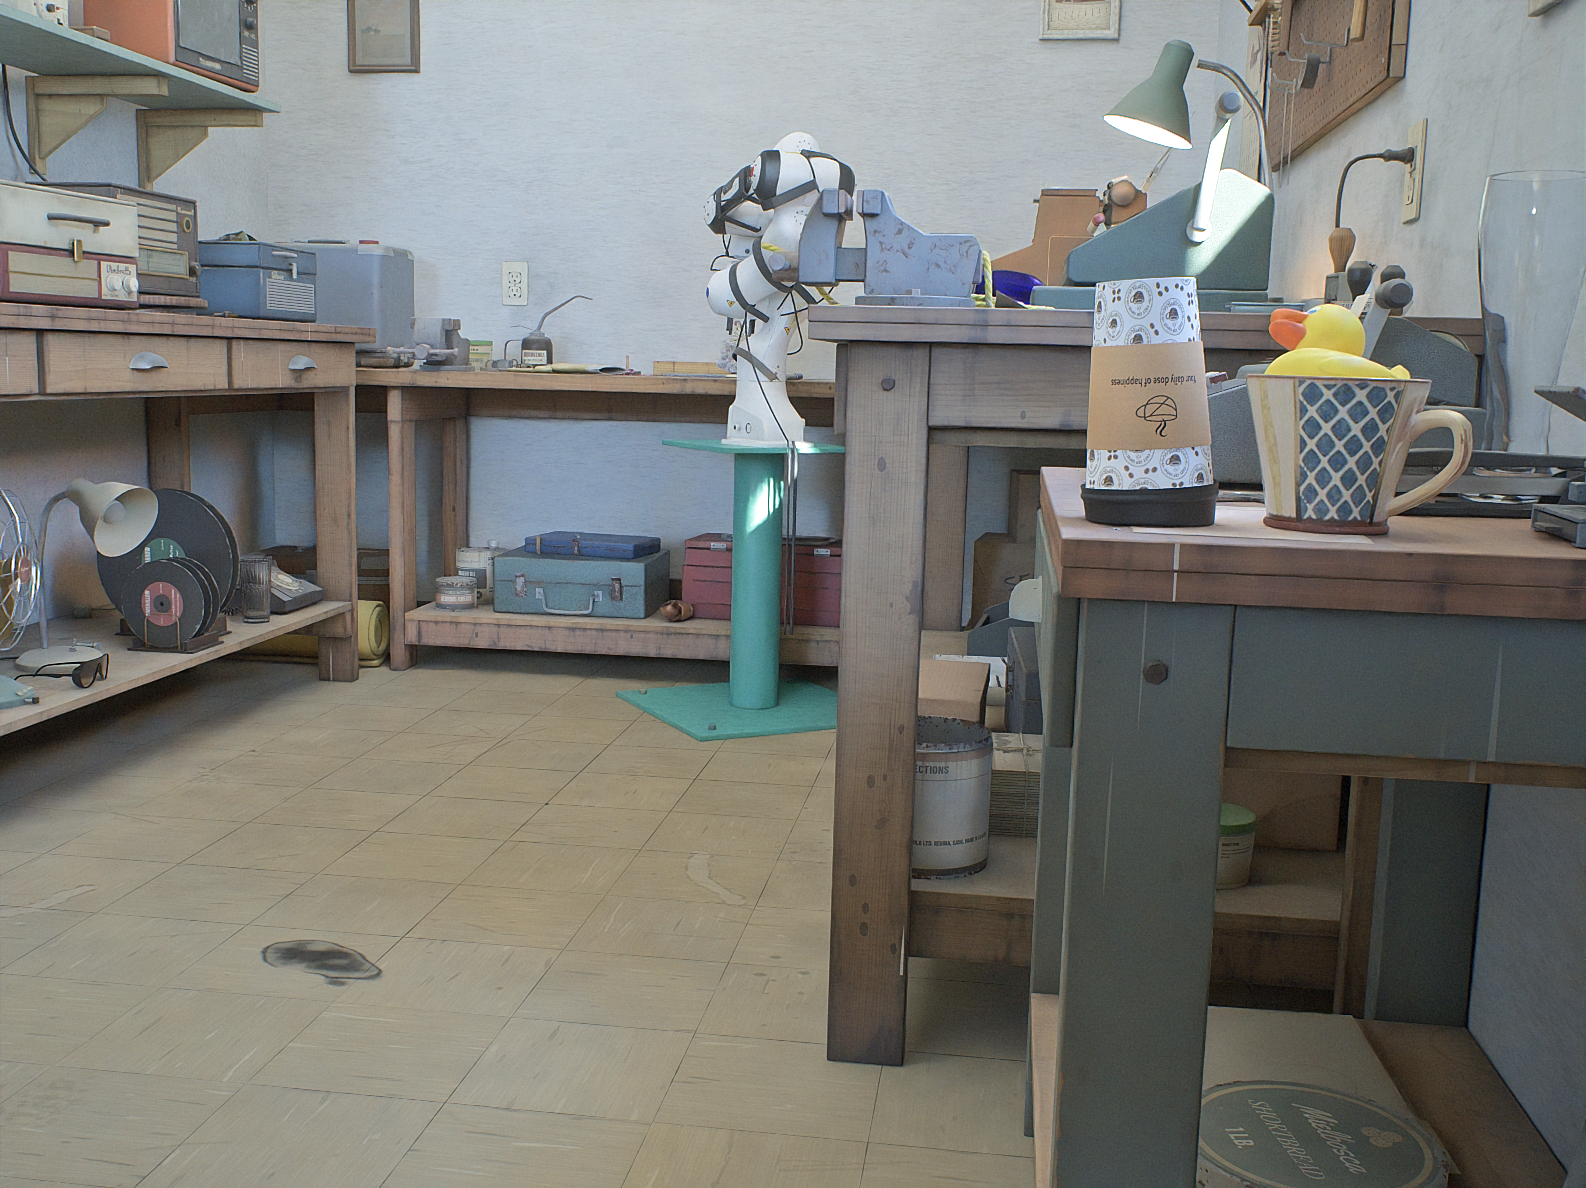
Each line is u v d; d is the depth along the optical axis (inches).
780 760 126.06
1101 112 160.32
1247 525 40.20
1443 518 43.96
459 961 82.49
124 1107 65.71
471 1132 64.33
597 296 170.48
